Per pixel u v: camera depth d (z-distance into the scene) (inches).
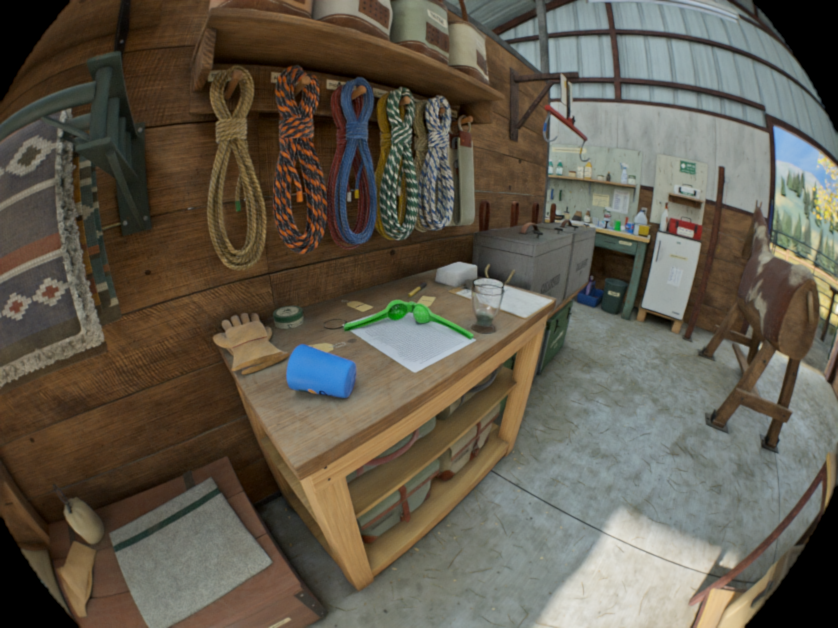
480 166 54.90
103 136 6.91
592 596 24.09
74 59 7.71
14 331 6.12
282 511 39.22
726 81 54.57
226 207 26.73
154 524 18.72
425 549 34.98
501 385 44.79
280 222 25.48
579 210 129.73
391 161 31.74
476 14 111.18
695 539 25.57
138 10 9.06
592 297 118.67
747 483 29.55
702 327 98.05
